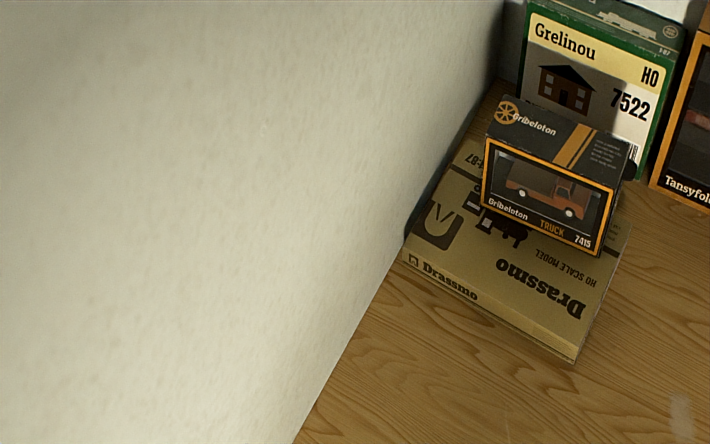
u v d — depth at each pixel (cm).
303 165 47.6
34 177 28.2
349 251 59.4
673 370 65.3
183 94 34.5
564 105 73.9
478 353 65.8
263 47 39.2
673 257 70.9
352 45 48.3
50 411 33.3
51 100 27.8
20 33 25.6
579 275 66.8
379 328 66.8
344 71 48.5
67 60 27.8
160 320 38.8
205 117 36.6
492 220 69.5
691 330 67.2
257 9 37.6
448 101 69.6
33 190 28.4
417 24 56.9
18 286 29.3
